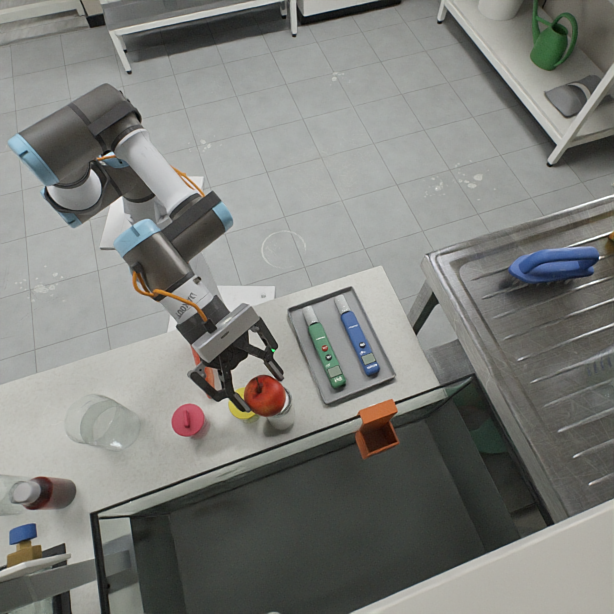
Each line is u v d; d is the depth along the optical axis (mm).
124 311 1779
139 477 794
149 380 872
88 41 2527
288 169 2105
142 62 2446
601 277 820
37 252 1903
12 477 795
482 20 2336
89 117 589
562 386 730
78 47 2504
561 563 267
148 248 534
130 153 624
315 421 837
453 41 2523
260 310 939
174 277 548
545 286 812
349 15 2631
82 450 815
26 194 2042
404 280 1840
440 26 2584
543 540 272
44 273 1857
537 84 2117
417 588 266
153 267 539
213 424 835
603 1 2083
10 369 1674
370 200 2023
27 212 1996
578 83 2049
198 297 563
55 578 523
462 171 2098
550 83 2120
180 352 898
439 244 1918
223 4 2250
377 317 931
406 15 2630
